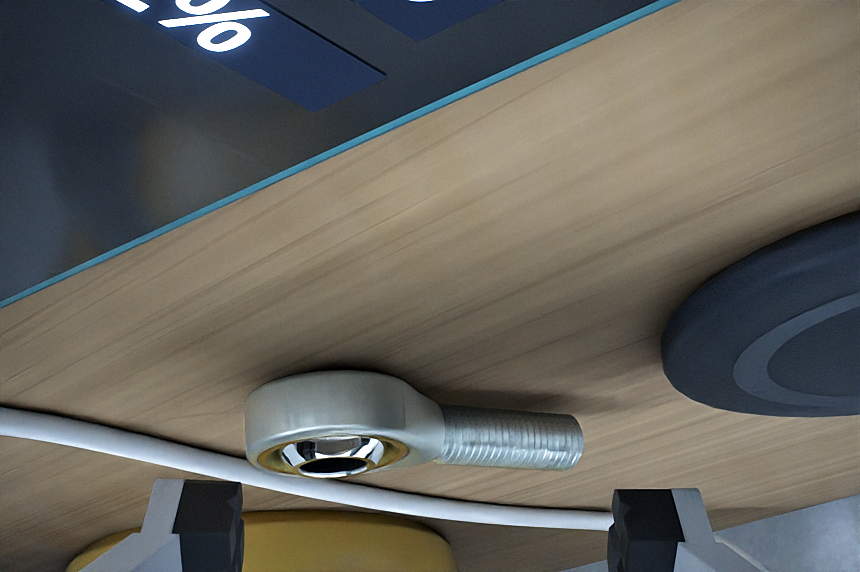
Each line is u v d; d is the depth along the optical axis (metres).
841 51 0.158
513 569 0.452
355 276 0.207
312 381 0.238
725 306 0.212
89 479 0.302
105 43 0.126
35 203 0.155
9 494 0.308
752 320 0.214
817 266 0.199
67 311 0.210
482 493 0.346
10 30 0.122
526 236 0.199
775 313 0.212
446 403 0.272
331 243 0.195
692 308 0.219
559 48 0.135
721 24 0.150
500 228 0.196
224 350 0.232
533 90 0.160
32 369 0.233
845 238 0.197
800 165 0.185
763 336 0.221
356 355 0.241
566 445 0.271
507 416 0.266
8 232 0.161
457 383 0.261
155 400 0.254
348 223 0.190
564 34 0.132
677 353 0.229
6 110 0.135
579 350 0.249
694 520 0.224
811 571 0.417
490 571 0.451
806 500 0.393
